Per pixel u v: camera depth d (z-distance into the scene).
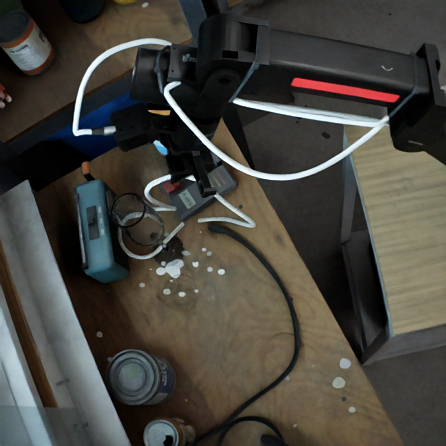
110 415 0.771
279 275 0.923
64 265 1.000
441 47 1.925
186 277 0.951
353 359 0.855
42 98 0.939
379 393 1.582
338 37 2.014
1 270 0.819
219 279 0.939
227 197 0.985
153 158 1.038
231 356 0.893
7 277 0.813
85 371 0.799
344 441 0.815
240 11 2.031
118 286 0.968
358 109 1.900
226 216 0.974
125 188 1.029
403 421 1.540
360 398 0.833
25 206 0.912
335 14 2.053
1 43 0.864
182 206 0.967
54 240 1.021
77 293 0.977
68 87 0.935
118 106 1.095
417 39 1.954
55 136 1.043
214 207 0.984
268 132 1.932
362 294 1.545
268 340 0.891
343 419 0.827
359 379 0.843
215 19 0.532
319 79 0.545
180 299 0.940
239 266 0.940
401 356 1.606
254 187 0.982
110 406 0.775
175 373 0.900
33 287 0.860
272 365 0.876
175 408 0.880
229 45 0.519
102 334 0.944
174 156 0.689
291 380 0.863
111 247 0.901
